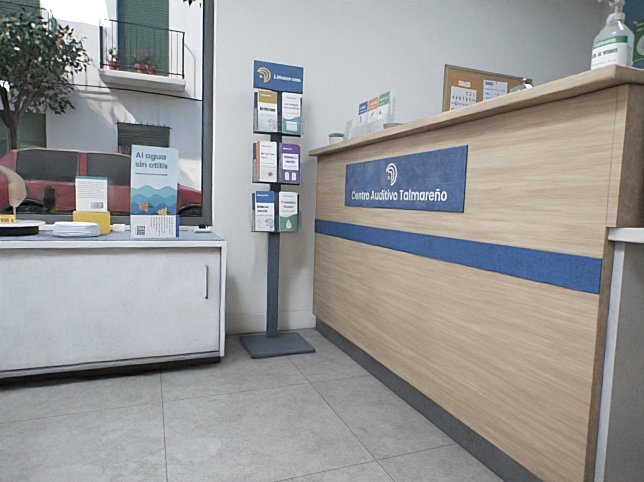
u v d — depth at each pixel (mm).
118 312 1836
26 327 1719
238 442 1415
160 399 1696
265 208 2321
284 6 2492
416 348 1630
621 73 887
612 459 1001
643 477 1050
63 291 1754
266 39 2472
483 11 2992
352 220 2143
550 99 1068
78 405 1628
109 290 1816
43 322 1739
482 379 1307
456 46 2938
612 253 971
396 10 2751
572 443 1030
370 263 1969
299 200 2631
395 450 1399
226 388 1813
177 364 2027
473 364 1343
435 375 1522
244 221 2520
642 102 929
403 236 1705
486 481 1258
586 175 996
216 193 2448
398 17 2761
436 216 1515
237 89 2438
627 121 918
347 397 1767
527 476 1183
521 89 1210
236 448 1380
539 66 3216
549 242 1088
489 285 1279
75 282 1767
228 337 2480
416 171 1621
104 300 1812
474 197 1338
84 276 1777
